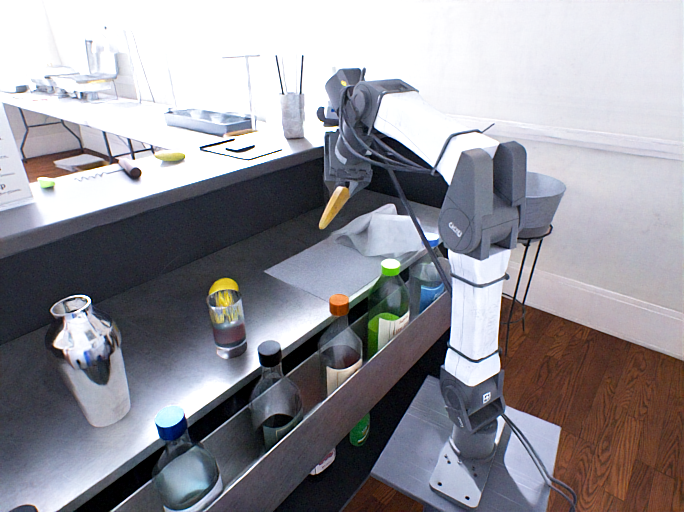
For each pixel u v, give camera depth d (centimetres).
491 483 62.4
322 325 83.2
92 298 87.9
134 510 59.4
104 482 54.6
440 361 157.6
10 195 70.0
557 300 216.4
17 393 67.0
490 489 61.6
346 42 242.1
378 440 135.9
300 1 252.1
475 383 59.0
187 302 88.9
